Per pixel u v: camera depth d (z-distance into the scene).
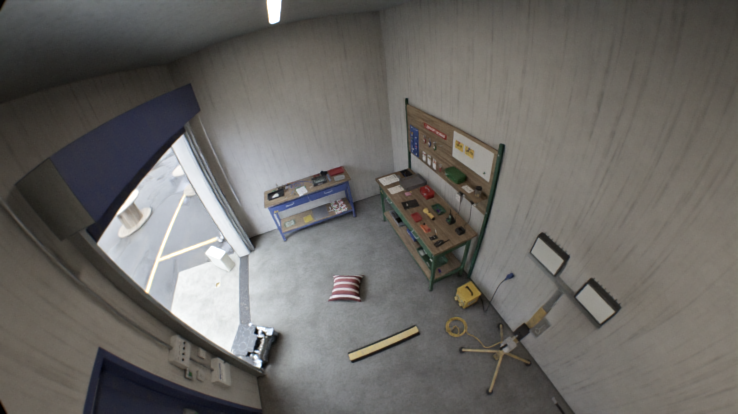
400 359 2.438
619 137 0.915
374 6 2.428
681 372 0.574
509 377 2.029
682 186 0.620
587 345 1.381
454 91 2.244
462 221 2.831
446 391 2.065
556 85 1.197
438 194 3.377
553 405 1.638
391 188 3.514
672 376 0.627
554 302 1.286
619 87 0.810
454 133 2.470
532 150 1.609
